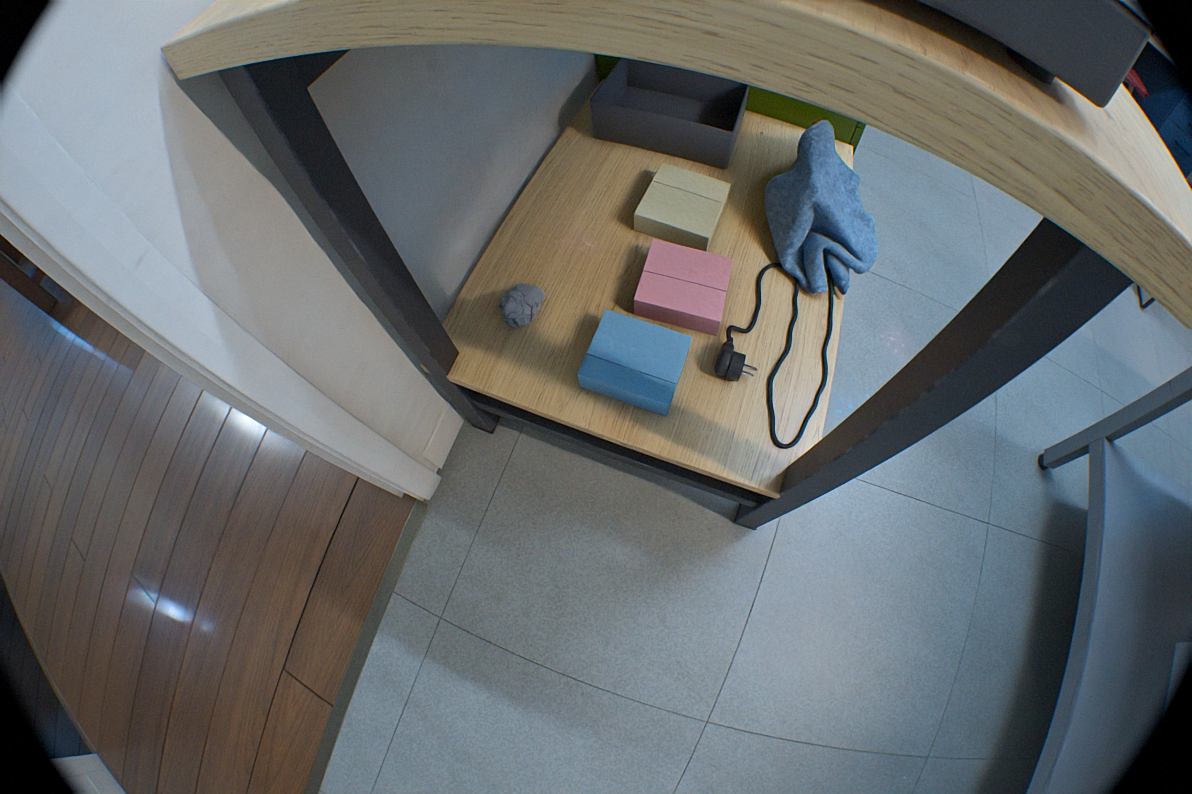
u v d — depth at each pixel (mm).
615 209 765
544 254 735
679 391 633
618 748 657
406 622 759
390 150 478
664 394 590
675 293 647
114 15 129
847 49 103
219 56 176
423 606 772
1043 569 685
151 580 774
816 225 687
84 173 159
